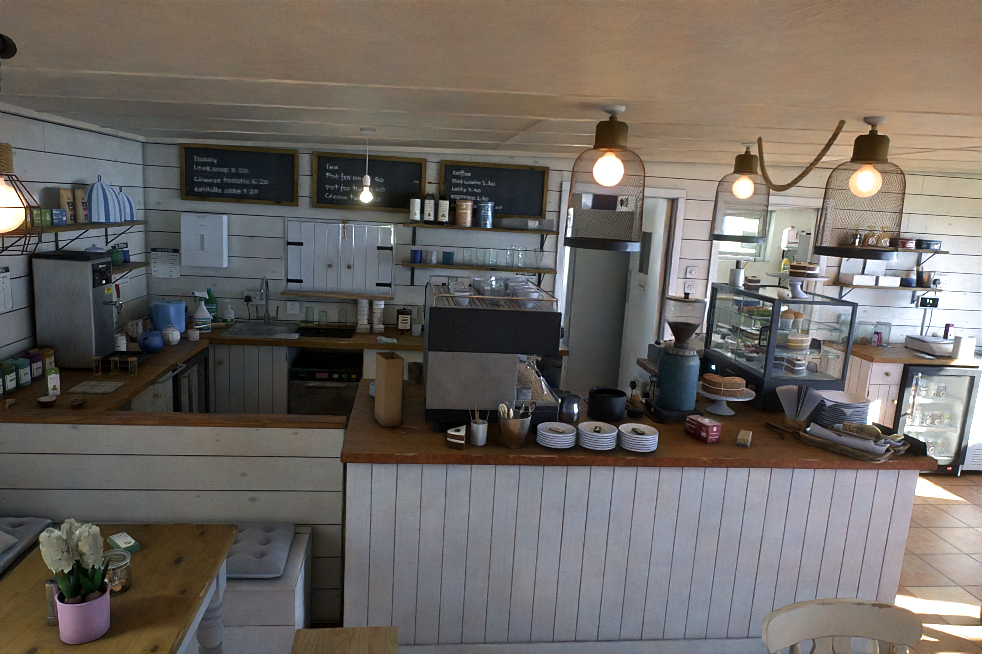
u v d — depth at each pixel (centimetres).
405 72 202.1
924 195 538.9
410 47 168.9
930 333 562.4
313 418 283.9
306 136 424.3
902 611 179.0
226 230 479.9
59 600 162.7
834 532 283.5
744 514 277.0
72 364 340.3
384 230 494.7
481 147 469.3
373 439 263.4
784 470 275.3
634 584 277.2
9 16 150.1
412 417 293.0
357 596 264.2
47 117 338.3
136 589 184.0
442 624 270.7
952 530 427.0
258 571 243.6
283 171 479.1
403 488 258.0
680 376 305.1
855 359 511.5
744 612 285.8
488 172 495.5
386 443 259.9
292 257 490.8
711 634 285.9
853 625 179.6
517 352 269.2
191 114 325.0
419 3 131.0
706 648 285.6
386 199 490.8
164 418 273.0
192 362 399.1
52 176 350.9
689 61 175.5
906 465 275.7
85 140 385.0
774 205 534.6
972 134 313.0
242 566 243.5
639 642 281.3
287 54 181.5
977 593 353.9
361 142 457.2
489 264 509.5
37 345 336.8
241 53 182.0
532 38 156.0
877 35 144.5
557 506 266.8
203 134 431.7
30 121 328.8
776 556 282.5
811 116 269.7
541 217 505.1
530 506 265.5
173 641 163.9
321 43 167.4
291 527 274.6
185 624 170.9
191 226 468.1
